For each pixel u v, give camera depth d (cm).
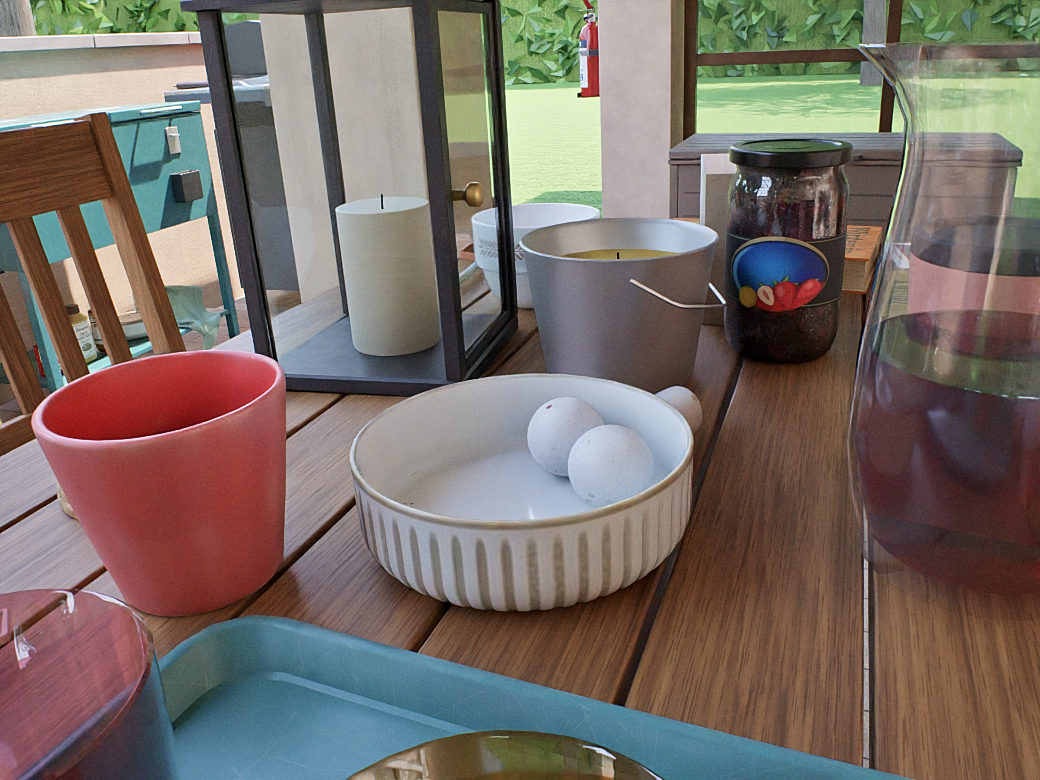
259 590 40.1
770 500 45.0
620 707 28.5
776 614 36.1
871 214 290.2
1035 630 34.1
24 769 29.9
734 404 56.9
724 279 71.0
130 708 30.0
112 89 300.2
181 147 269.3
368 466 42.5
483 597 35.4
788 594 37.4
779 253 59.3
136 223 117.1
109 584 40.7
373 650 31.9
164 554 35.8
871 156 282.2
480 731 30.1
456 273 57.2
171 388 42.4
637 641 35.4
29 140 103.3
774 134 334.1
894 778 25.0
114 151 114.2
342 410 59.4
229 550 37.2
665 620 36.2
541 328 60.7
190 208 275.7
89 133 111.4
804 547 40.7
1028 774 27.4
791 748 29.2
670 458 43.6
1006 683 31.4
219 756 29.7
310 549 42.9
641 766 27.8
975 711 30.2
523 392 48.8
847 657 33.3
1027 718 29.7
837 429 52.5
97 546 36.6
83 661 35.4
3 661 35.6
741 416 55.0
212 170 353.5
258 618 34.1
